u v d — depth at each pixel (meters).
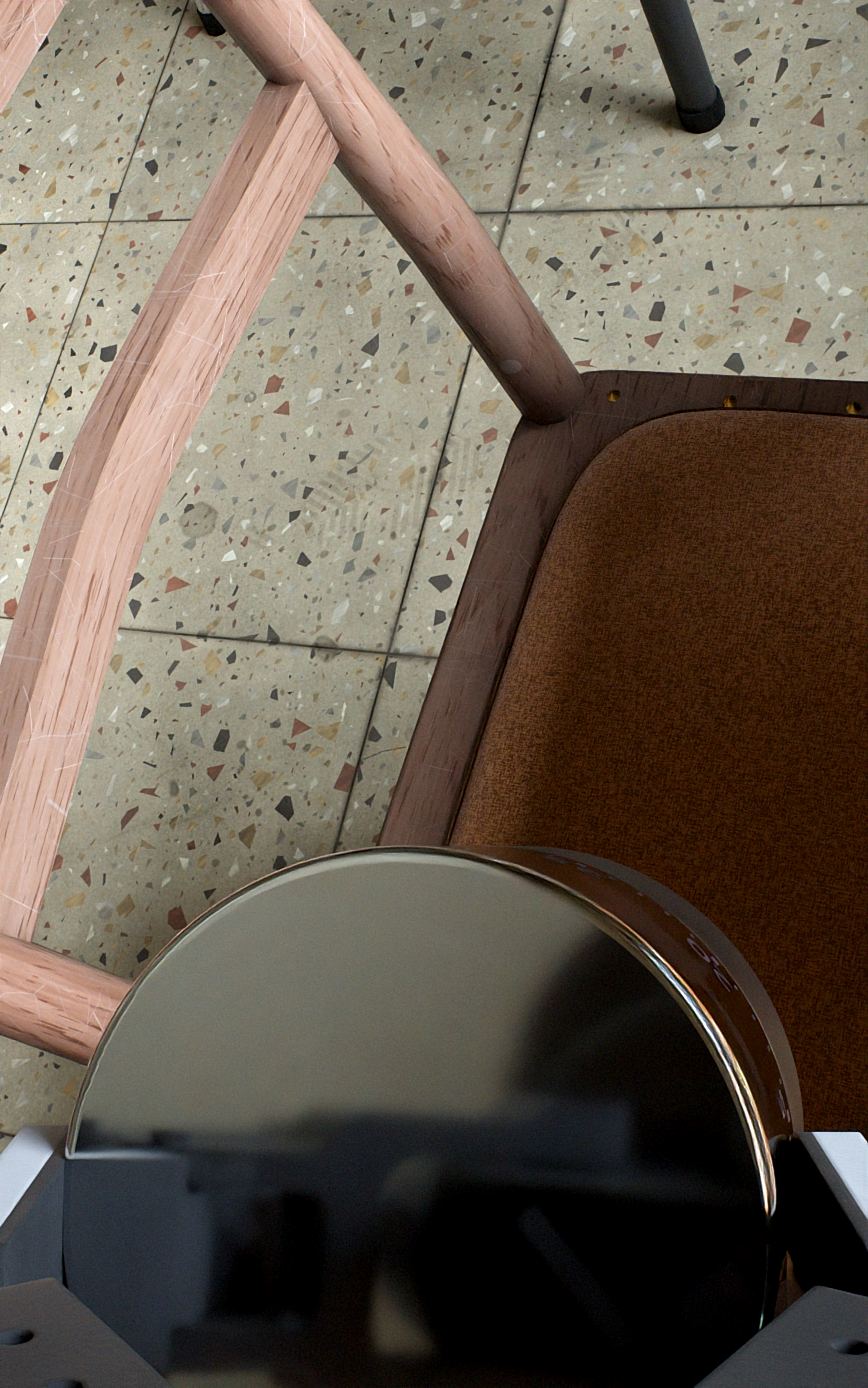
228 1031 0.173
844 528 0.731
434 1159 0.167
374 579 1.375
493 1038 0.167
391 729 1.315
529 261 1.447
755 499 0.752
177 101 1.679
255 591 1.411
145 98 1.697
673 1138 0.162
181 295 0.621
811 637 0.717
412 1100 0.168
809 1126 0.641
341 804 1.304
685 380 0.806
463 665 0.787
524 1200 0.165
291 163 0.649
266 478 1.454
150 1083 0.174
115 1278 0.173
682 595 0.745
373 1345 0.167
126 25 1.750
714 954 0.202
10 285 1.658
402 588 1.362
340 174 1.563
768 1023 0.208
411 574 1.364
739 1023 0.180
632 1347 0.161
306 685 1.358
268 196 0.643
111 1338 0.121
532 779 0.739
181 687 1.399
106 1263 0.174
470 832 0.741
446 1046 0.168
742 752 0.708
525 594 0.790
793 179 1.386
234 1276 0.170
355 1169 0.169
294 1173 0.170
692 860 0.697
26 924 0.573
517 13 1.566
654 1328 0.161
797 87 1.421
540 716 0.749
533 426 0.826
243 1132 0.172
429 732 0.779
